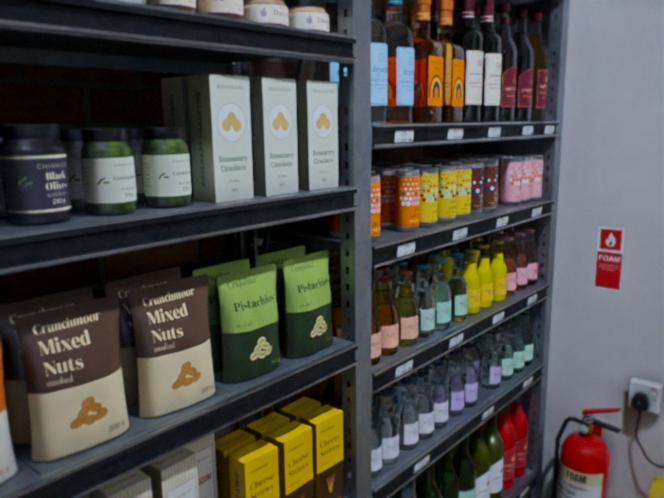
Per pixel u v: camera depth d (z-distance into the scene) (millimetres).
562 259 2011
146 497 880
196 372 921
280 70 1463
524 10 1655
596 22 1829
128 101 1176
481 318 1571
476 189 1532
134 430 854
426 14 1302
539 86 1744
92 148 775
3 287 1042
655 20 1728
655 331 1859
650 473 1936
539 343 1950
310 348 1114
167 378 887
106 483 796
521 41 1662
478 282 1588
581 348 2017
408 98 1249
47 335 762
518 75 1667
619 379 1952
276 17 958
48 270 1097
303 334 1100
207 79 877
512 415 1966
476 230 1503
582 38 1862
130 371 922
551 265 1909
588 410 1926
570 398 2069
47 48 1001
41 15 672
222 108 899
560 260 2016
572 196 1957
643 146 1799
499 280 1697
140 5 752
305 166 1060
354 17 1066
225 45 856
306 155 1054
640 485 1963
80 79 1100
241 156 938
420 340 1420
